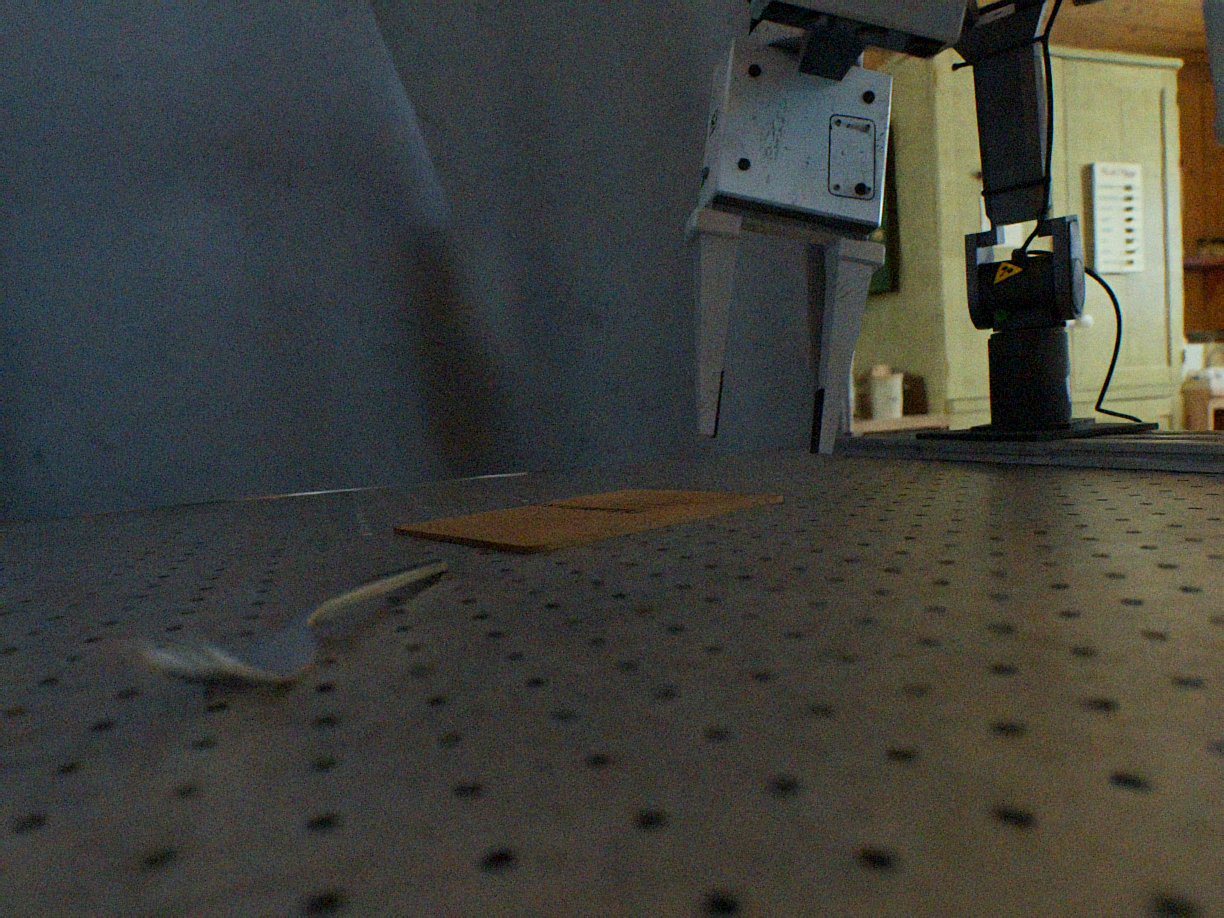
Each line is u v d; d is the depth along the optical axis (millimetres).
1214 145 3379
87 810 148
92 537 587
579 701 187
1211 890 104
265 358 857
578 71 949
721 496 542
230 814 143
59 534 622
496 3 926
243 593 341
